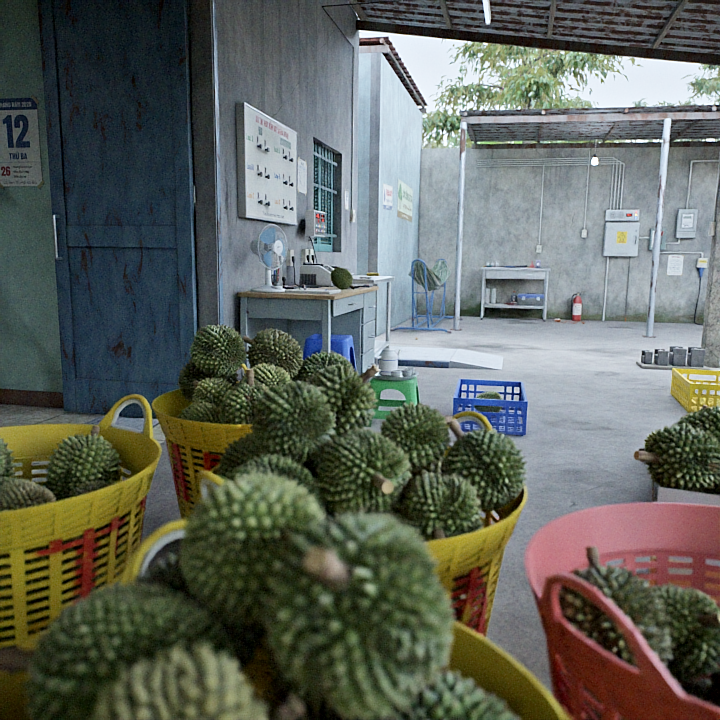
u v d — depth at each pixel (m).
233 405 1.960
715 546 1.335
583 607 1.041
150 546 0.973
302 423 1.322
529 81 13.023
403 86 9.031
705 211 10.029
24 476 1.881
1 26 3.874
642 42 5.934
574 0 5.270
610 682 0.858
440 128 14.739
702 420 1.849
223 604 0.748
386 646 0.595
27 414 4.006
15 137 3.961
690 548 1.343
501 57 15.702
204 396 2.203
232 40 3.760
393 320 9.159
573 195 10.402
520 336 8.334
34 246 4.048
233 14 3.758
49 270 4.051
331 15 5.605
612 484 2.905
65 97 3.738
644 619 1.016
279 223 4.627
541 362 6.275
